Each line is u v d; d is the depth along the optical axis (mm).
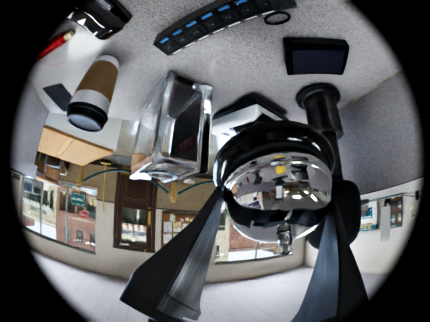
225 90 317
